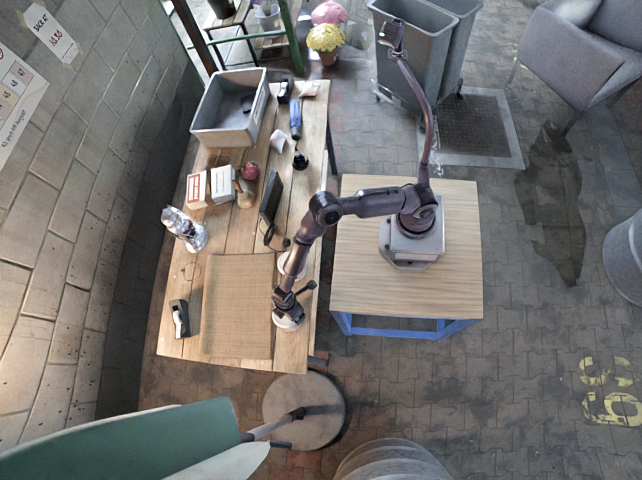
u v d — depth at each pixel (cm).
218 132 142.6
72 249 148.1
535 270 195.6
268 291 128.3
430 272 121.2
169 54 219.8
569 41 177.6
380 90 241.2
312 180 143.7
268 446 69.4
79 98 144.0
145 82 197.5
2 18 111.3
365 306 120.0
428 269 121.7
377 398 182.9
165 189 236.6
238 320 125.9
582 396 164.4
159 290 222.5
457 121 241.3
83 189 154.3
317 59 282.4
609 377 165.5
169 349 125.4
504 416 168.4
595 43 166.9
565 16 187.6
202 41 187.9
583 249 195.0
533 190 214.5
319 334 200.1
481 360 182.2
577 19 190.8
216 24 235.2
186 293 132.9
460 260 121.3
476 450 164.1
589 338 175.2
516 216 209.7
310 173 145.1
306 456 175.2
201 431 56.1
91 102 152.6
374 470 116.1
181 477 40.9
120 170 184.3
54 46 127.2
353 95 261.2
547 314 184.9
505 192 216.7
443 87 225.6
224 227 141.1
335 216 82.6
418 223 100.4
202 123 152.6
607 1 191.0
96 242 166.6
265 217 130.6
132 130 191.7
